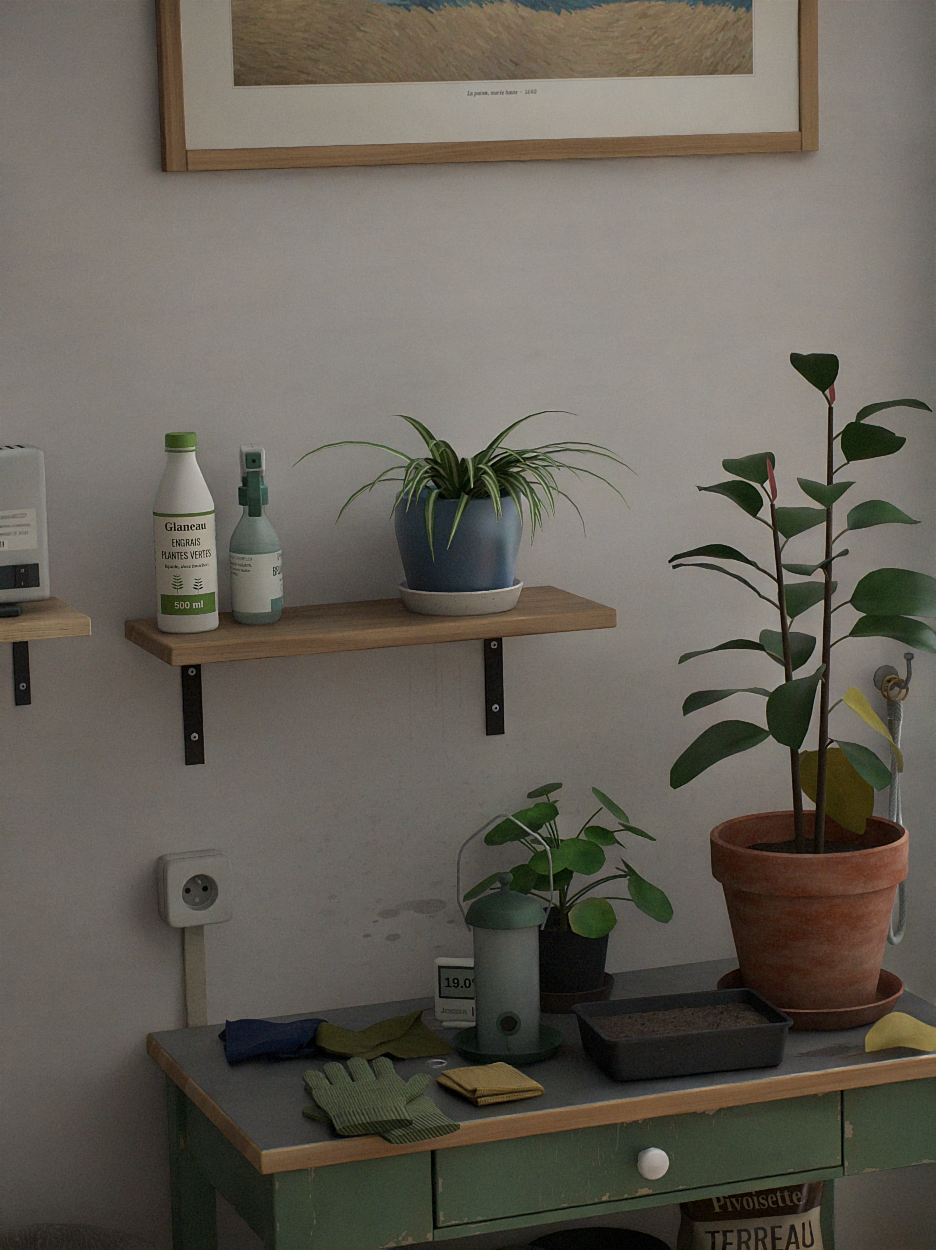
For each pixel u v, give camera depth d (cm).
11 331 323.0
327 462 337.0
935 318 360.0
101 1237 329.7
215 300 330.0
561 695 350.6
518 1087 311.3
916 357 359.9
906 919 370.4
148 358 328.4
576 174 342.1
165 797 336.2
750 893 331.8
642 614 352.6
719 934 362.0
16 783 330.2
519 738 349.6
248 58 325.9
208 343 330.4
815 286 354.1
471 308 340.1
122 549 330.5
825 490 318.8
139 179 325.3
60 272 323.8
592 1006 326.9
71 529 328.2
